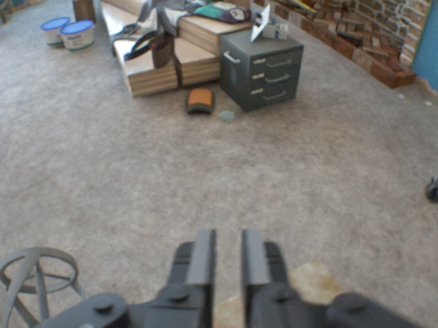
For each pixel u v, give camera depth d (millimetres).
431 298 958
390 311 63
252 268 88
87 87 1986
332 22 2697
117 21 2368
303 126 1690
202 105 1722
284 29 1674
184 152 1530
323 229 1214
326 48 2477
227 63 1752
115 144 1570
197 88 1955
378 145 1589
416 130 1699
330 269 1085
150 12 2151
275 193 1350
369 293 1004
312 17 2766
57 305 954
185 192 1350
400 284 1017
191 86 1973
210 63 1857
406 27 2715
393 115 1801
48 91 1970
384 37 2541
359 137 1633
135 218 1246
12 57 2463
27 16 3439
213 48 1835
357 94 1957
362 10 3183
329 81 2063
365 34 2535
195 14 1990
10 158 1488
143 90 1792
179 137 1611
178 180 1399
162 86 1828
